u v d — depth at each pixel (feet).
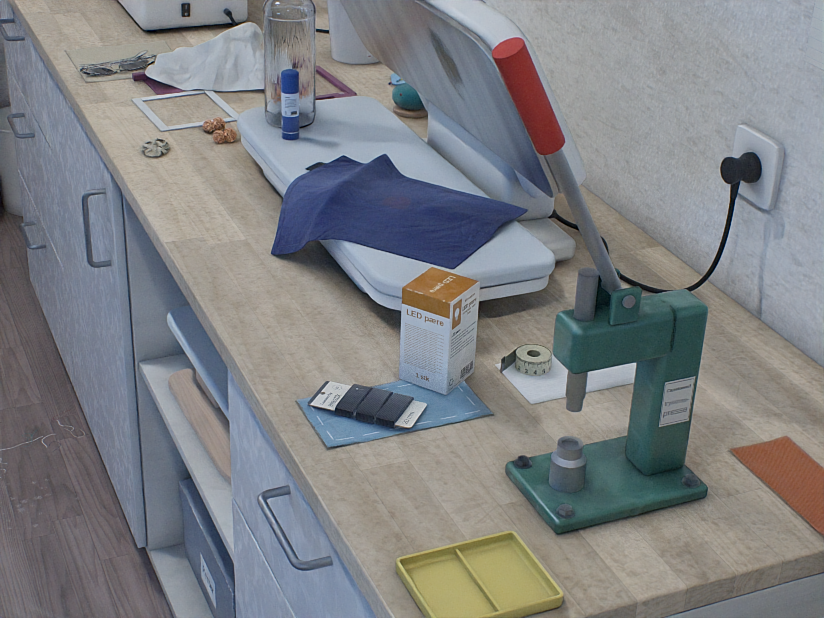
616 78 6.246
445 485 4.446
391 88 7.813
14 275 12.036
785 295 5.356
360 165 6.133
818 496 4.456
